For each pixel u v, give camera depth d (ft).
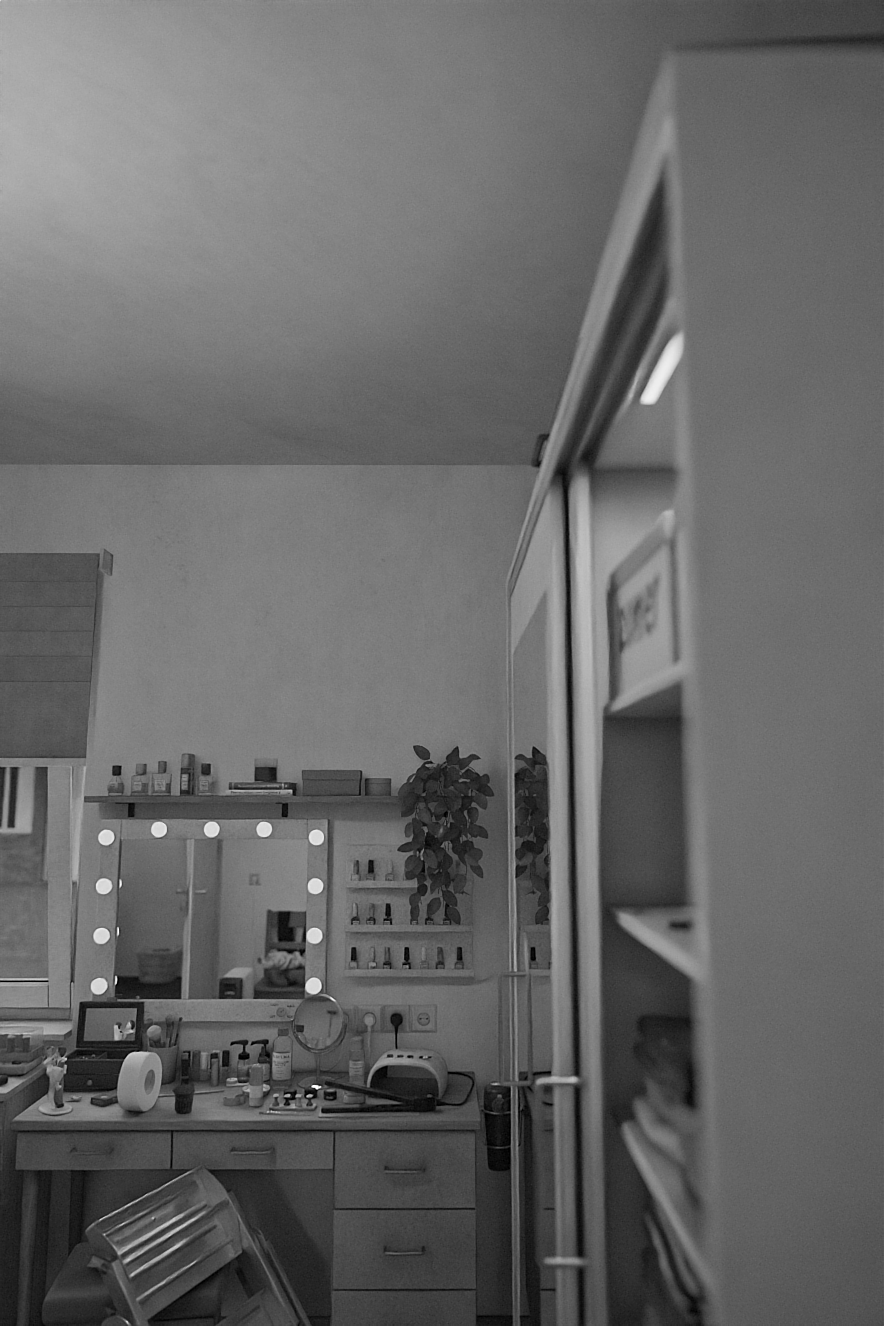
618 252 3.158
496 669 10.513
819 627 2.191
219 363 8.314
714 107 2.375
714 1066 2.055
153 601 10.601
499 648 10.546
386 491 10.793
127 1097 8.458
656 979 4.900
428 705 10.453
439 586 10.641
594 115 5.304
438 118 5.327
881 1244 2.006
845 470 2.245
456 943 10.079
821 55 2.397
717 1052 2.059
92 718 10.415
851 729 2.159
